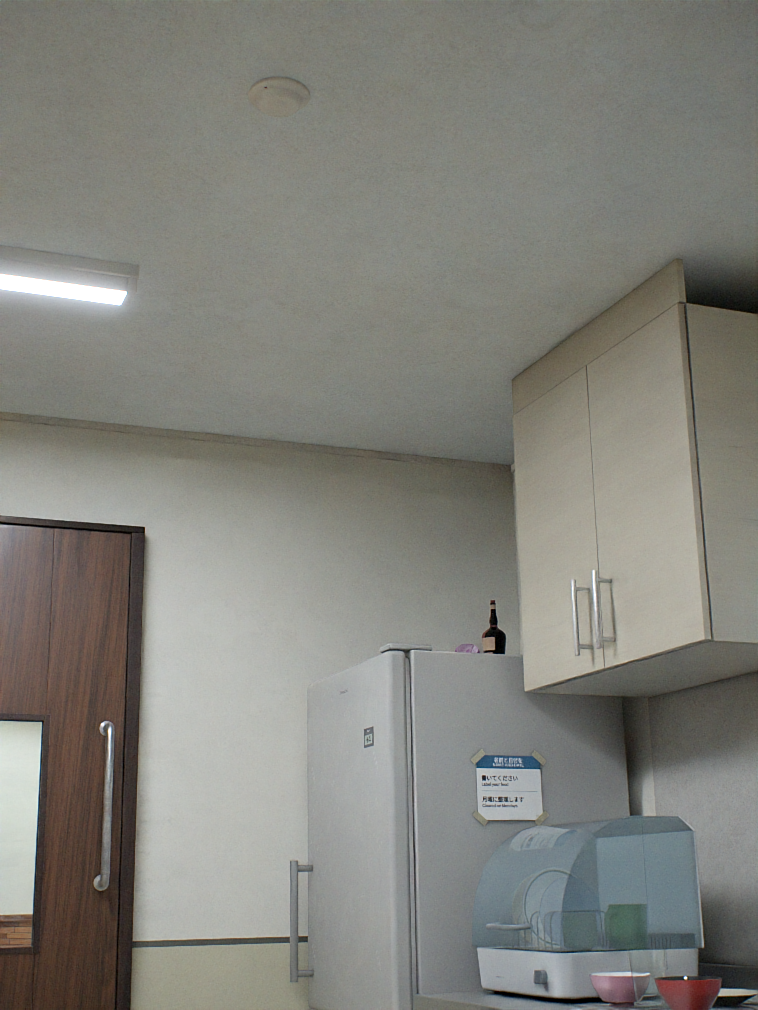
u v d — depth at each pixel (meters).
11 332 3.197
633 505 2.936
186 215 2.660
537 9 2.055
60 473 3.739
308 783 3.720
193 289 2.986
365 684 3.390
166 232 2.727
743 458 2.802
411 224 2.712
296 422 3.843
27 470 3.708
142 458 3.836
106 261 2.840
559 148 2.443
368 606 3.974
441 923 3.151
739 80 2.245
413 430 3.927
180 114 2.315
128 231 2.720
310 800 3.693
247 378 3.508
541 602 3.281
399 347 3.325
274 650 3.835
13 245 2.770
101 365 3.406
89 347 3.292
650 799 3.408
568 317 3.167
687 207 2.663
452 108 2.312
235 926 3.601
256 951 3.605
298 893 3.685
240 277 2.932
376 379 3.531
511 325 3.207
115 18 2.059
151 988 3.485
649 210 2.672
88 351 3.317
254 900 3.637
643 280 2.981
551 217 2.693
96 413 3.744
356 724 3.424
